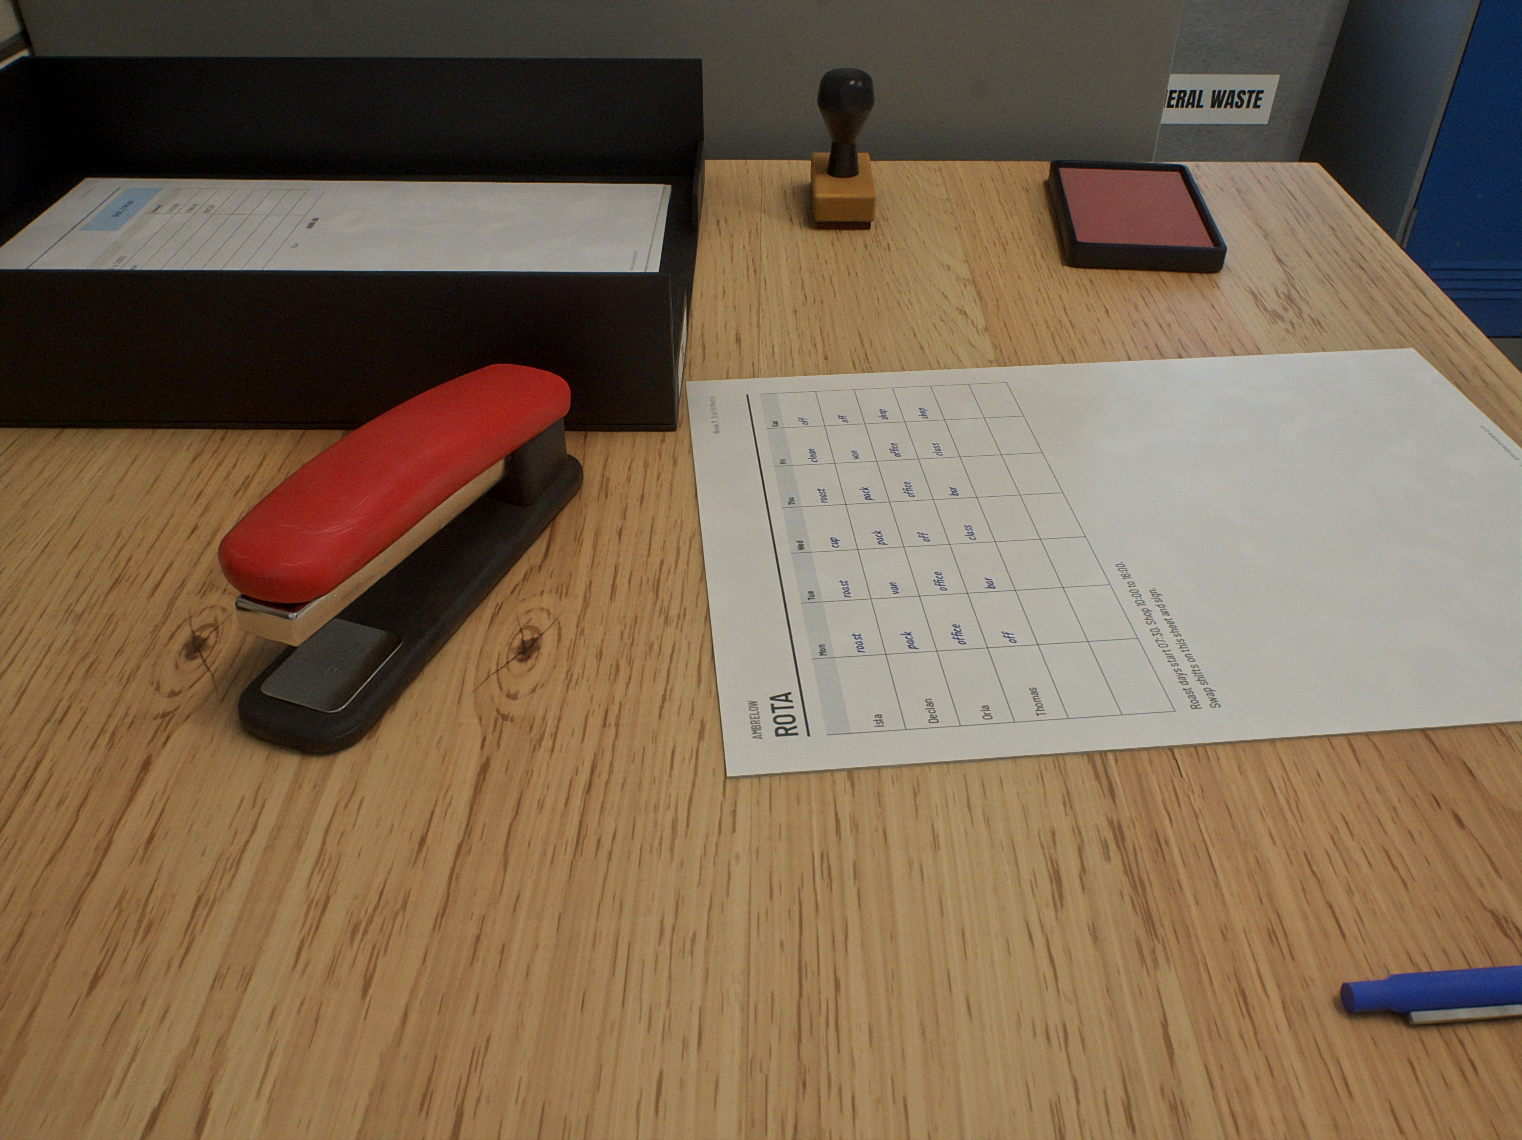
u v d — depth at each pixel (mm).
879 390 491
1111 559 405
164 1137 254
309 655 355
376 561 345
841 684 358
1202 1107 259
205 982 282
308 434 466
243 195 634
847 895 301
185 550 410
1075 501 431
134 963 286
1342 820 320
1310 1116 257
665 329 443
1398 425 471
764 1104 259
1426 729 345
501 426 379
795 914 297
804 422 472
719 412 477
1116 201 624
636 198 631
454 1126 256
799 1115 257
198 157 663
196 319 442
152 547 411
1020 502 430
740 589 392
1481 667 364
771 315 544
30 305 439
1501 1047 270
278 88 641
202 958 287
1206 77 1797
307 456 454
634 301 436
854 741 340
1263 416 476
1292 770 333
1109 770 333
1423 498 432
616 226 603
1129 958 287
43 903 299
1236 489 437
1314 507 428
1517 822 319
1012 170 682
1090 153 718
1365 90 1974
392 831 317
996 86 696
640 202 627
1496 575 398
